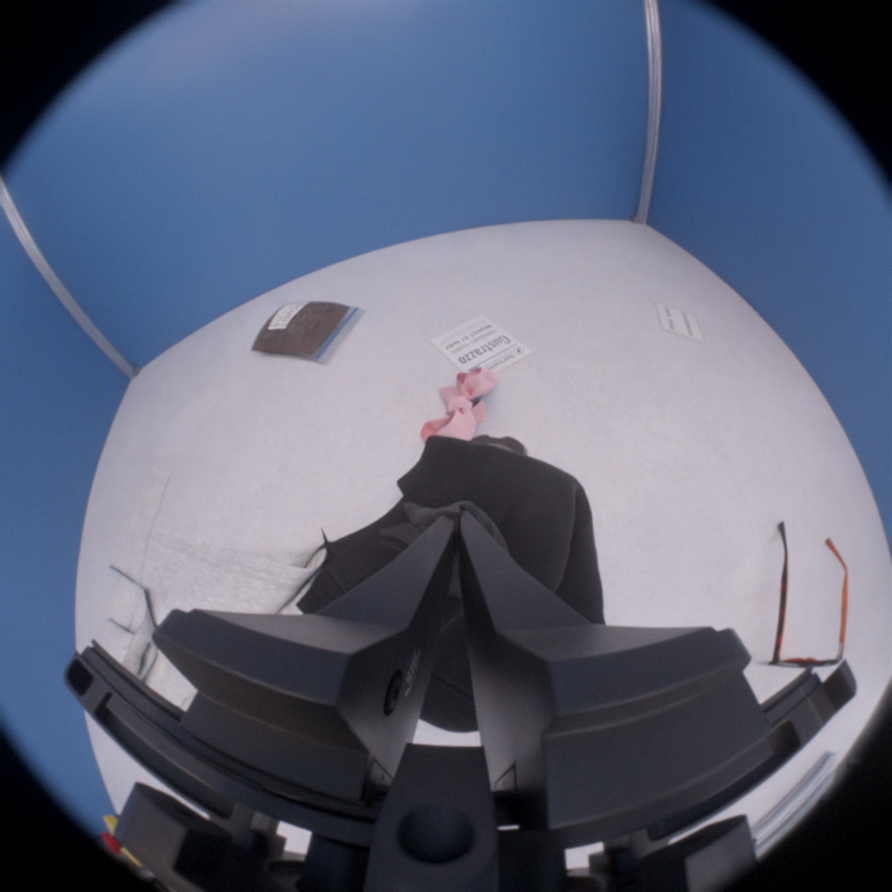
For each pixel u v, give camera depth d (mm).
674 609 164
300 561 203
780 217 161
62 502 249
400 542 181
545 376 283
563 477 170
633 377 269
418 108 272
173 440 330
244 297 481
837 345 155
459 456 184
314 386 323
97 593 222
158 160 181
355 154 324
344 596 51
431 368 308
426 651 60
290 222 393
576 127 307
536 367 290
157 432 350
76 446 304
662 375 265
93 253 228
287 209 371
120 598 202
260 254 422
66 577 213
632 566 188
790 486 176
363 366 325
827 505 148
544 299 345
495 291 364
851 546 111
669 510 201
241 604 193
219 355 409
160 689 153
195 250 357
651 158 330
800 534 151
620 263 383
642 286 347
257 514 253
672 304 322
